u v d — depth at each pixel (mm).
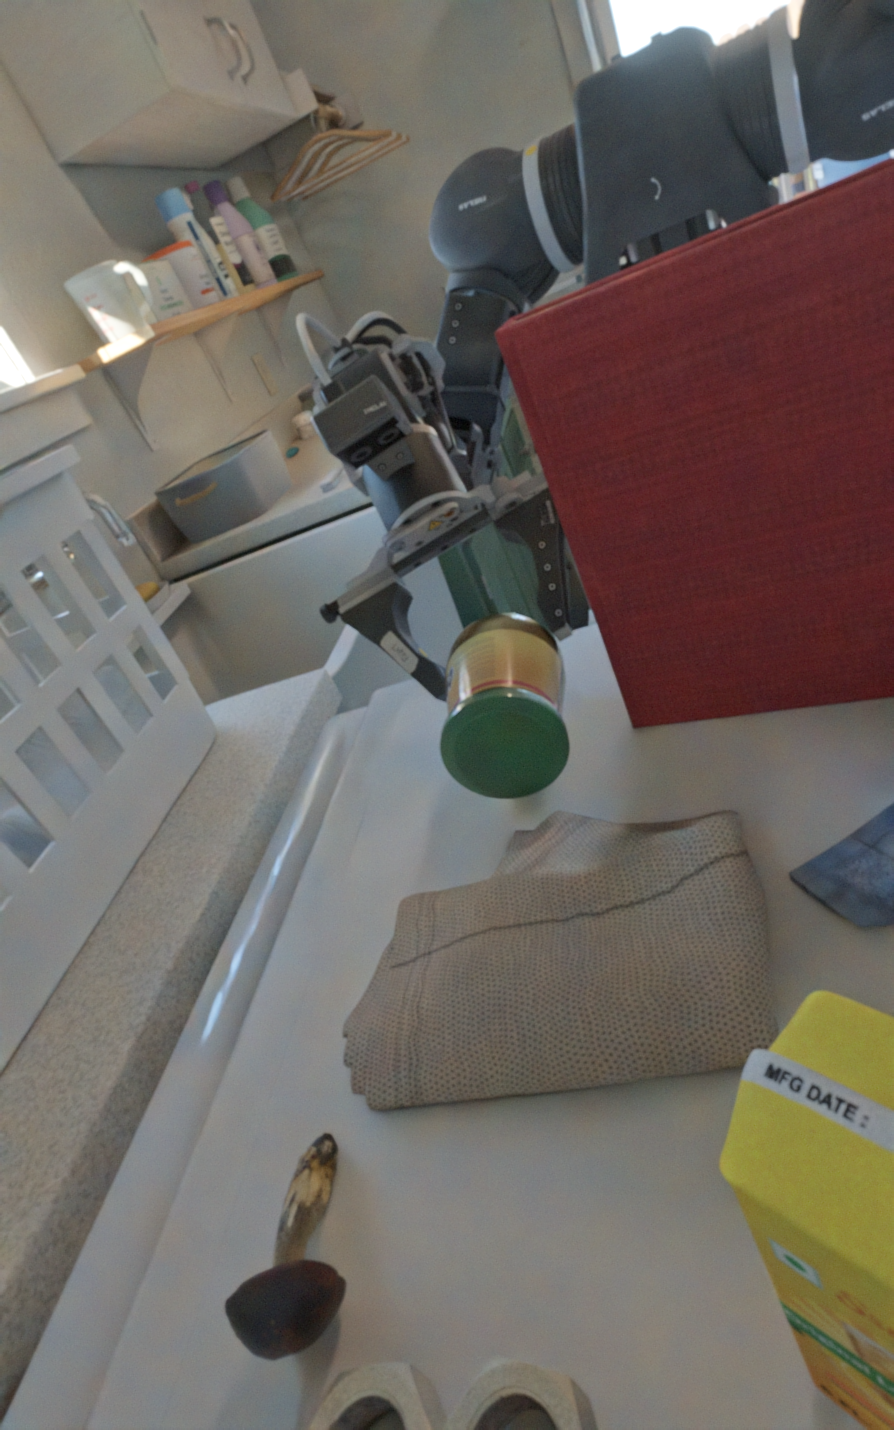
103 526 1361
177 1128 334
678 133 544
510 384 2885
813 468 291
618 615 359
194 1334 238
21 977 435
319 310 2676
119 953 463
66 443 1328
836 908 259
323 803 506
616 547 337
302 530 1410
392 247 2669
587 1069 243
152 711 589
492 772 379
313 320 444
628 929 275
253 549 1446
